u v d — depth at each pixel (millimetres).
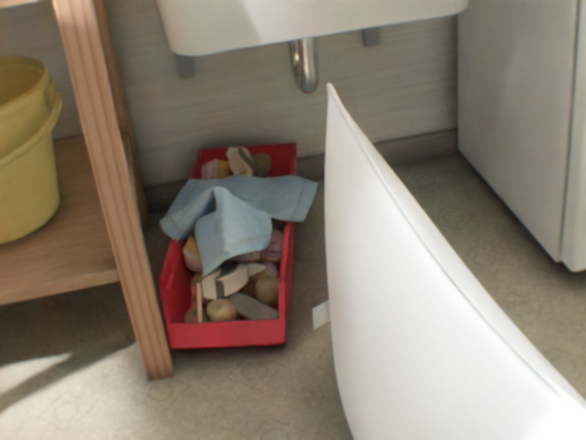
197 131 1697
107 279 1206
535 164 1430
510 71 1452
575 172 1289
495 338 742
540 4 1284
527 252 1519
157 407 1264
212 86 1655
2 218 1260
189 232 1451
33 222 1302
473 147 1708
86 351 1392
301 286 1497
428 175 1791
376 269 913
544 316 1361
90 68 1037
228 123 1704
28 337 1436
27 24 1503
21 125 1210
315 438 1183
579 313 1357
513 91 1458
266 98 1696
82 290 1545
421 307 832
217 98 1670
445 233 1597
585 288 1412
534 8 1308
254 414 1235
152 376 1311
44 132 1231
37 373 1352
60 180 1453
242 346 1371
